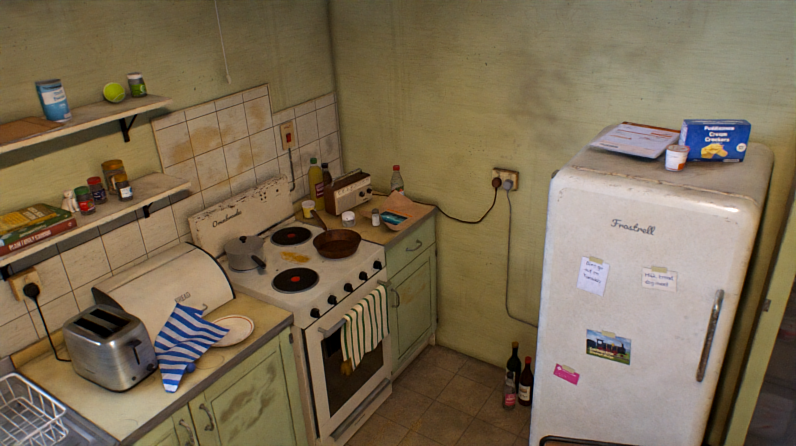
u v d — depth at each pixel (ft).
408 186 9.999
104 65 6.577
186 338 6.727
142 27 6.857
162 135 7.369
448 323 10.774
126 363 5.914
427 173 9.663
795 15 6.153
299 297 7.424
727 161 6.134
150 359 6.172
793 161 6.694
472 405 9.681
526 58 7.951
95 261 6.977
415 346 10.313
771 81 6.504
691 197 5.466
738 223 5.281
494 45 8.131
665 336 6.125
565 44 7.588
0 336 6.249
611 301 6.313
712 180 5.732
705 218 5.423
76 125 5.766
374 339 8.352
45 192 6.336
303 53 9.183
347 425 8.571
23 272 6.269
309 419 8.147
